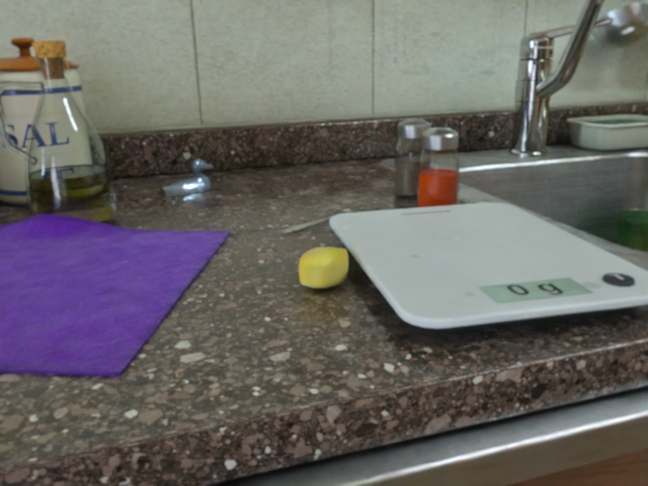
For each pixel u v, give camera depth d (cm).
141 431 25.6
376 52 85.0
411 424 29.2
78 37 73.1
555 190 82.1
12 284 41.7
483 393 30.0
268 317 36.2
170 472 25.8
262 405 27.3
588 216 84.8
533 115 81.9
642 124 85.7
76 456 24.3
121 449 24.8
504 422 31.6
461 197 62.4
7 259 46.8
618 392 34.1
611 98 99.6
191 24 76.6
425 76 88.4
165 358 31.6
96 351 32.1
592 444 31.5
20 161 61.9
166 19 75.5
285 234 52.2
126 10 73.8
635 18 86.9
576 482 37.1
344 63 84.1
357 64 84.7
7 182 62.9
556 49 93.7
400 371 29.9
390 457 29.1
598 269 37.8
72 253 47.9
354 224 48.4
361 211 57.3
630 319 34.9
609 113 96.9
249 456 26.8
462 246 42.6
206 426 25.9
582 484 37.3
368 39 84.1
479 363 30.5
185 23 76.3
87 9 72.5
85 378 29.9
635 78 99.9
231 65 79.5
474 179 77.9
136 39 75.1
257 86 81.3
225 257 46.8
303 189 68.6
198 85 79.0
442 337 33.3
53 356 31.7
